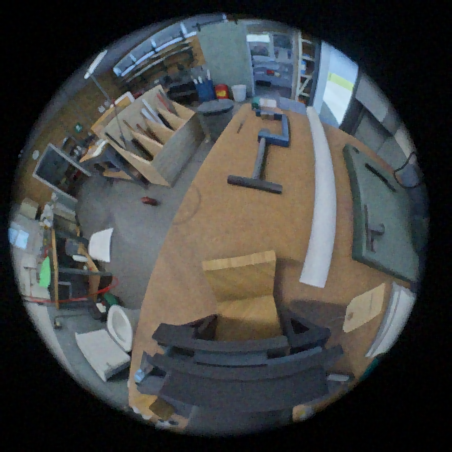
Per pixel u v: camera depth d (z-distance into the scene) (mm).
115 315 750
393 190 79
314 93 886
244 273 98
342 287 105
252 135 208
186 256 163
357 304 86
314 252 92
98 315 757
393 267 56
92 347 334
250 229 157
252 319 95
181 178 1443
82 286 1066
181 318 139
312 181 158
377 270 88
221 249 157
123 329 753
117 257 1327
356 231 111
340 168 152
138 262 1236
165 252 171
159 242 1250
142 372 79
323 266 82
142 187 1471
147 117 934
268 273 98
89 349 289
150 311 148
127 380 305
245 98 1834
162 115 1096
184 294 149
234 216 166
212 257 156
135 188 1608
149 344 130
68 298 642
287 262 136
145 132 1028
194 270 156
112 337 622
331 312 99
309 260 94
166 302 149
